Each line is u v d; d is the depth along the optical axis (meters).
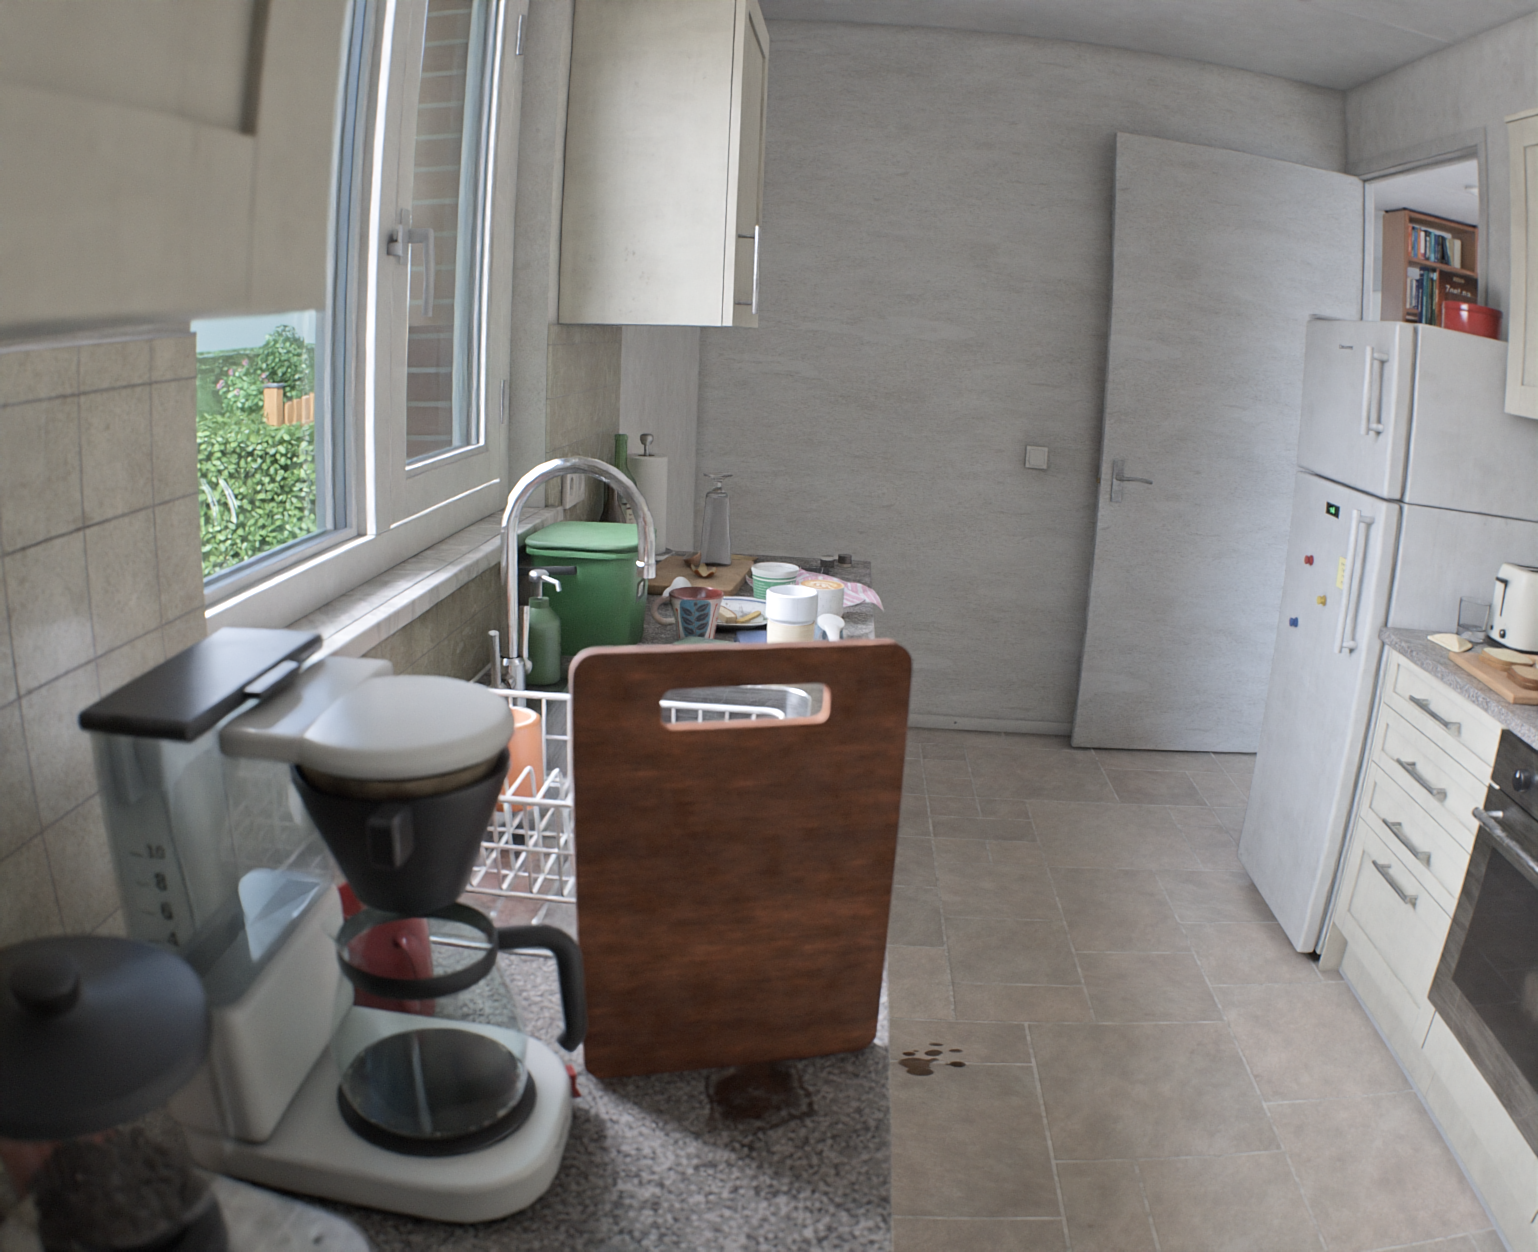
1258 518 3.884
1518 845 1.587
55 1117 0.292
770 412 4.086
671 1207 0.671
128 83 0.289
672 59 1.920
